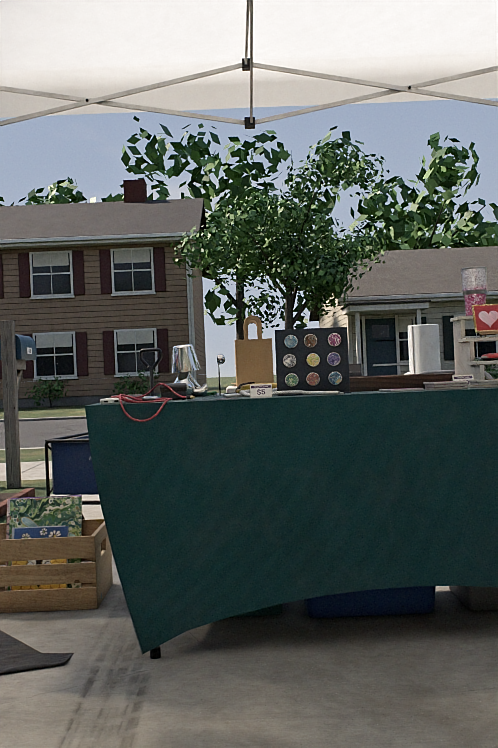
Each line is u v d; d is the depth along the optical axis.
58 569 2.821
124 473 2.259
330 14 3.102
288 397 2.258
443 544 2.284
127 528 2.265
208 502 2.266
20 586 2.967
